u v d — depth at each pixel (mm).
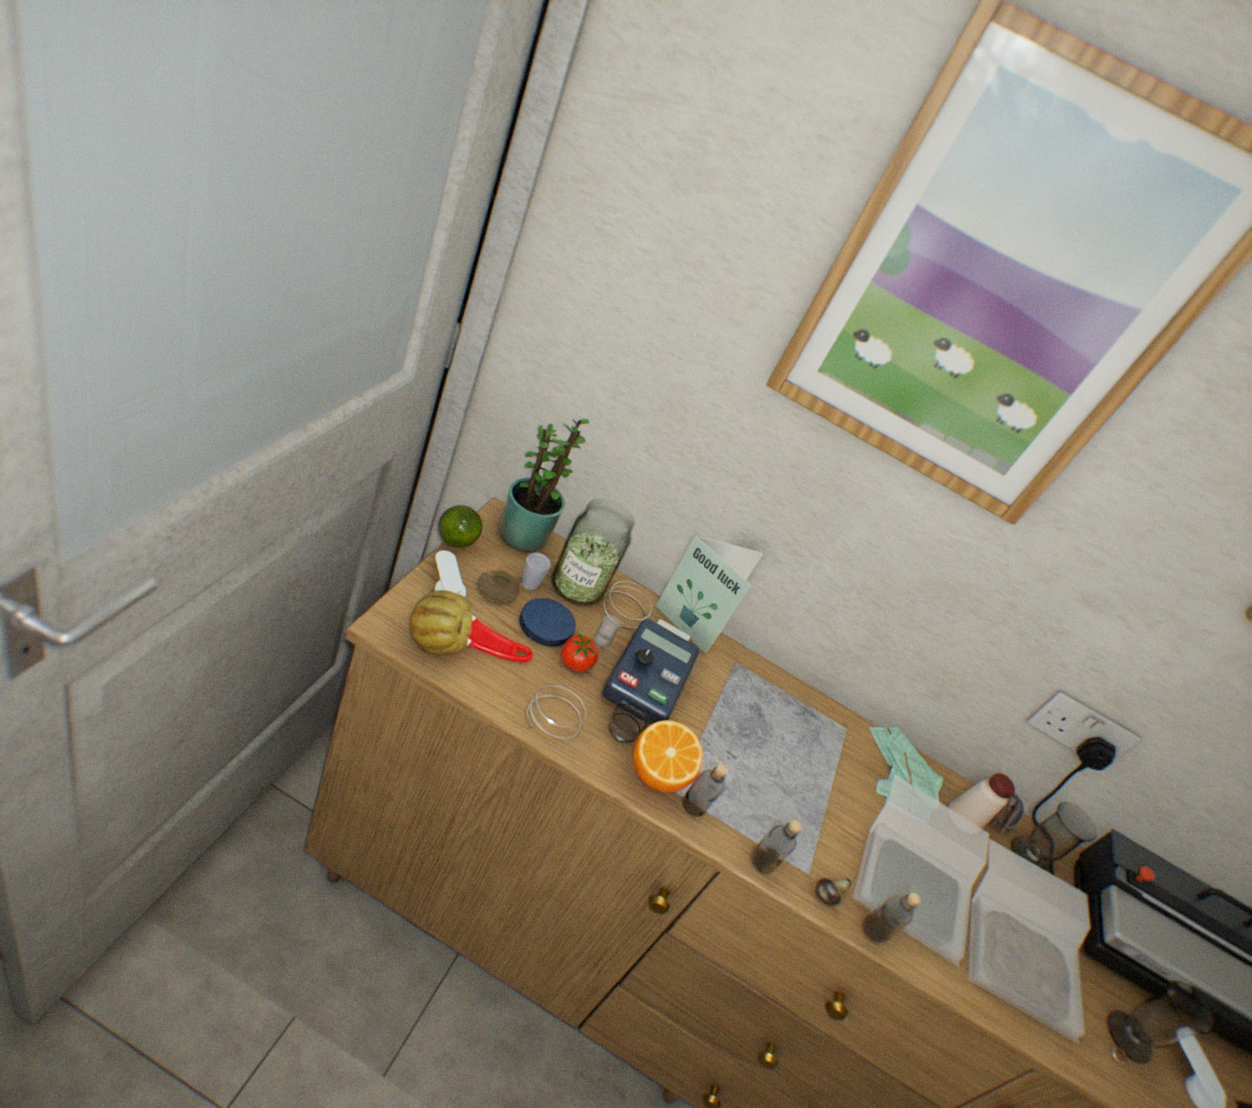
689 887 1251
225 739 1537
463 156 1187
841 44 1051
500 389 1500
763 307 1251
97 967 1542
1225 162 957
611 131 1207
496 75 1143
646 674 1325
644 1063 1564
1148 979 1265
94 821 1269
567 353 1413
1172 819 1425
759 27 1075
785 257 1204
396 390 1388
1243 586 1194
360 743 1387
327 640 1736
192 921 1650
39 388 744
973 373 1173
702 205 1211
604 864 1302
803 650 1537
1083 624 1311
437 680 1224
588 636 1398
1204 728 1322
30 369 723
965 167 1054
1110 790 1442
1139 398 1124
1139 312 1062
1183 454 1138
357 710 1344
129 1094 1431
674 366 1352
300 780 1933
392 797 1433
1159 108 955
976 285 1116
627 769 1234
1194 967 1252
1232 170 958
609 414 1442
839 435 1307
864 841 1299
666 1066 1539
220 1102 1467
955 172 1061
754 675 1474
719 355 1315
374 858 1560
